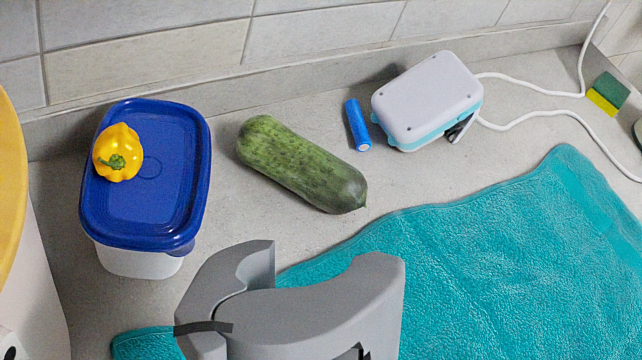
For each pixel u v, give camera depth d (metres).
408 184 0.617
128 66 0.490
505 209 0.627
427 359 0.487
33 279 0.265
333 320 0.200
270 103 0.627
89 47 0.447
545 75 0.845
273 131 0.536
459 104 0.605
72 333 0.413
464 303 0.538
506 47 0.814
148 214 0.411
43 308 0.291
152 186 0.427
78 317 0.423
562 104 0.810
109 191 0.413
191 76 0.537
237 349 0.185
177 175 0.440
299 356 0.187
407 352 0.489
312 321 0.198
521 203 0.642
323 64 0.619
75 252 0.455
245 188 0.550
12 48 0.400
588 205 0.676
